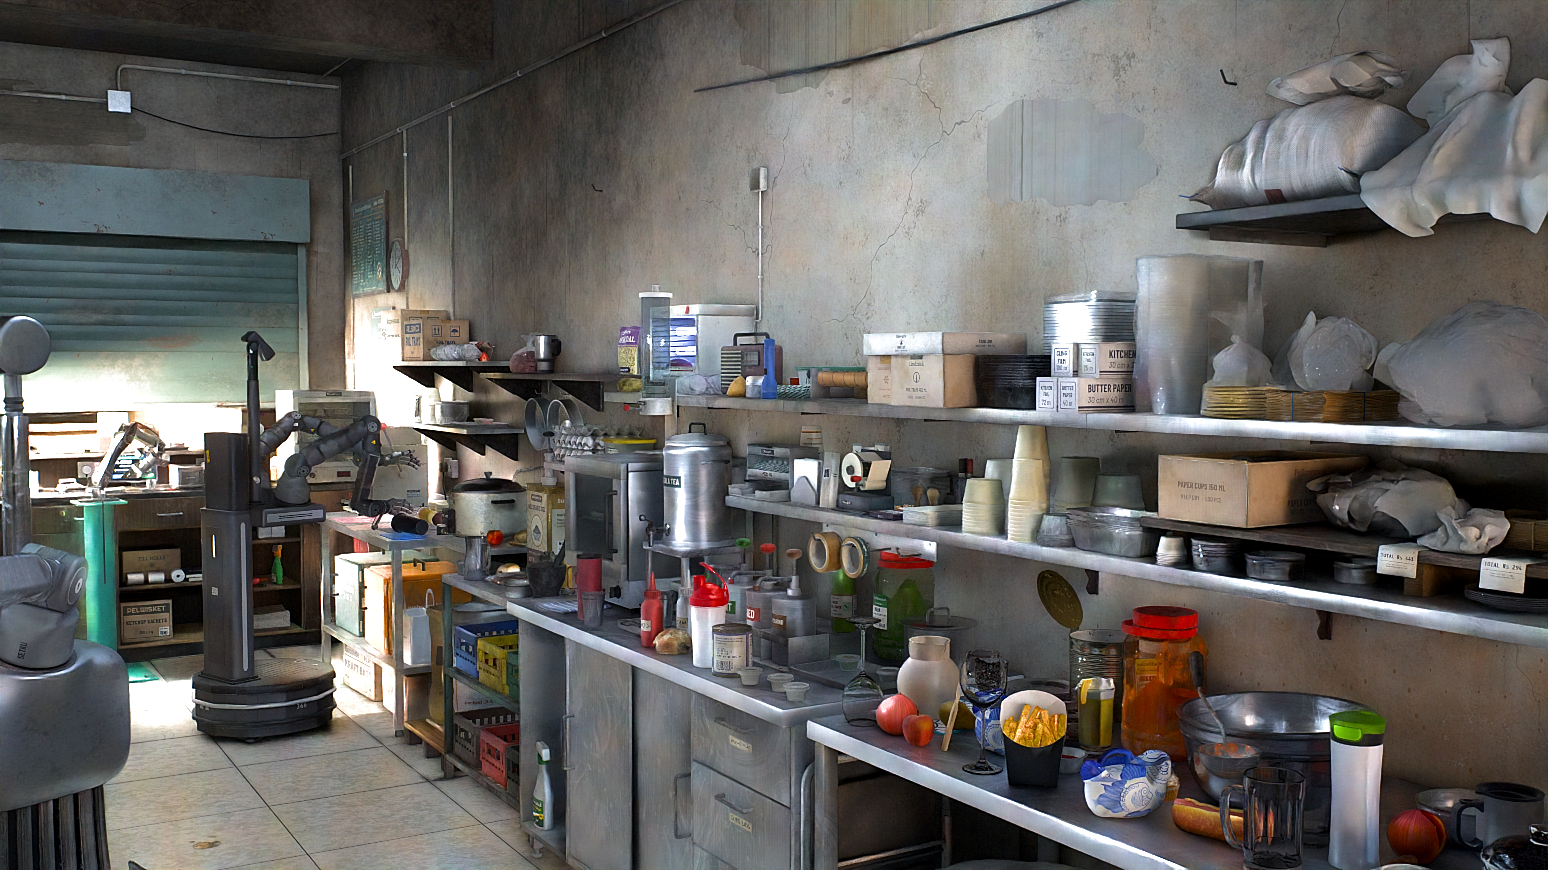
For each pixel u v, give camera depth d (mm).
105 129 8198
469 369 6945
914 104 3882
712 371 4554
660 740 3854
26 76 7978
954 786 2666
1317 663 2816
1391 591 2370
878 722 2969
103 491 7298
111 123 8212
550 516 5506
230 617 6078
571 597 4708
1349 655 2753
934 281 3828
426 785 5485
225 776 5600
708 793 3566
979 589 3702
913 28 3875
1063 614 3185
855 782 3252
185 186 8261
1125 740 2814
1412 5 2601
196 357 8443
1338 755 2181
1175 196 3097
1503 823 2032
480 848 4774
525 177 6308
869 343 3387
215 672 6163
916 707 2968
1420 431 2201
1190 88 3053
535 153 6201
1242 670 2976
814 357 4343
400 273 7846
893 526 3388
